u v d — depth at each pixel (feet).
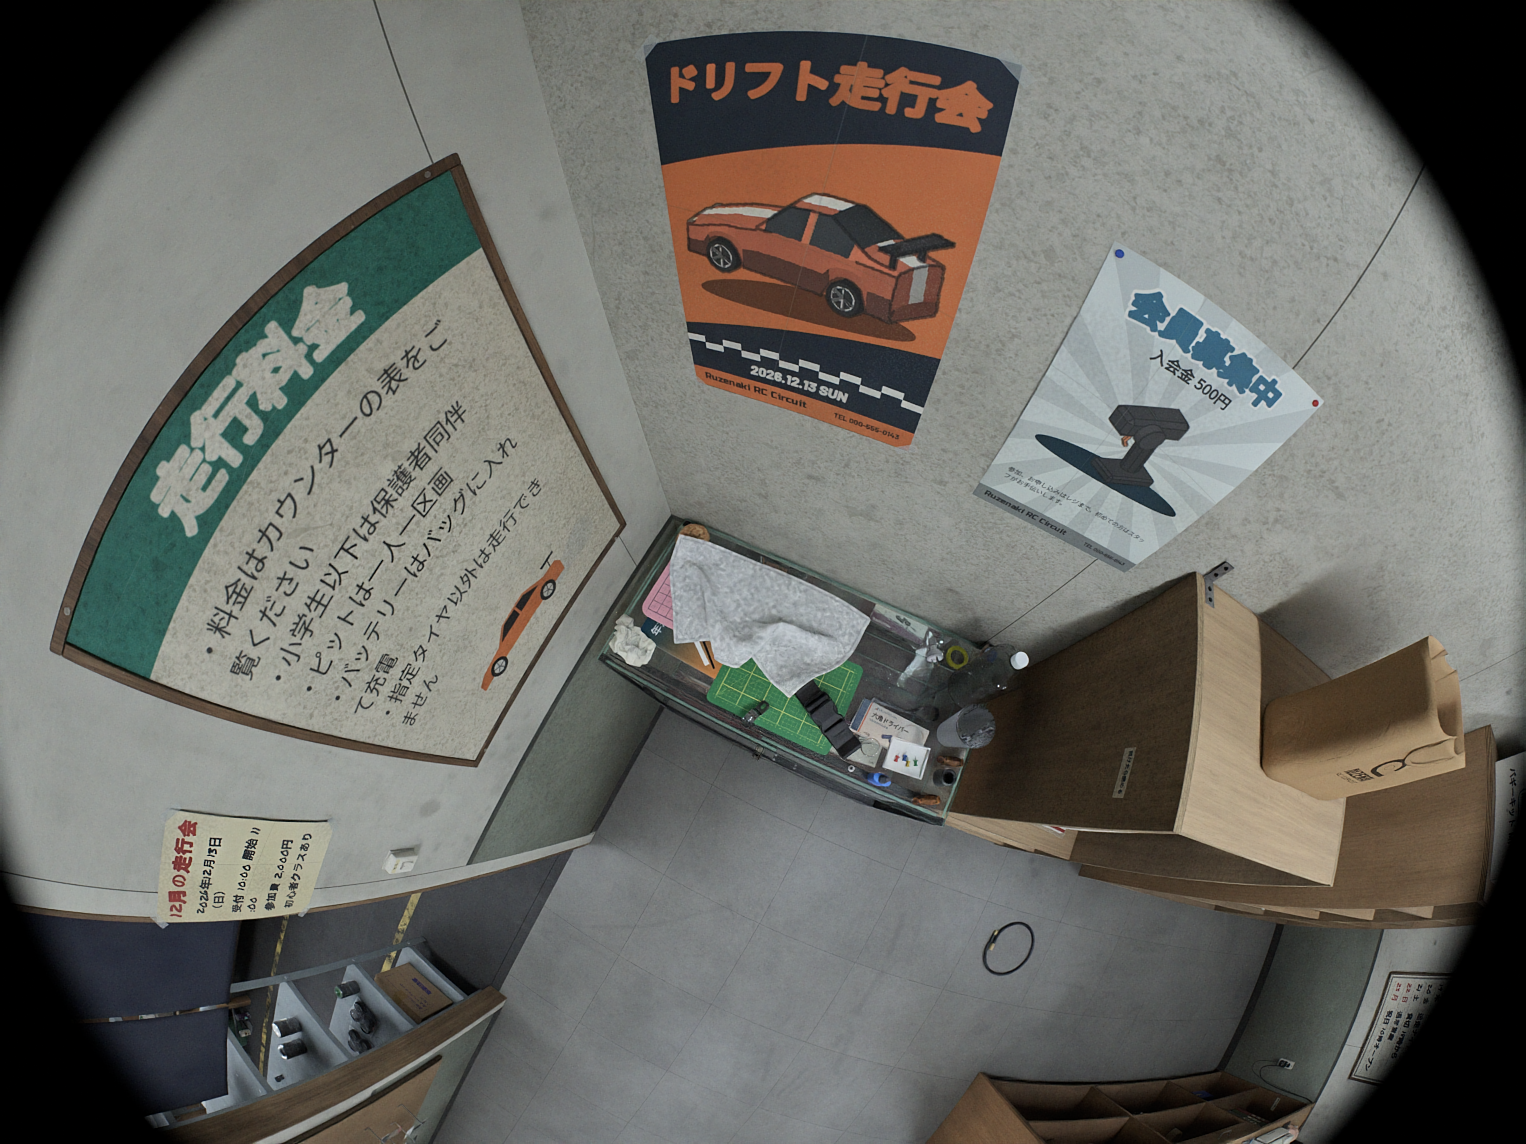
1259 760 1.088
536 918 4.946
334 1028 2.489
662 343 2.100
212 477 0.659
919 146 0.823
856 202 1.084
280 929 4.163
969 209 0.933
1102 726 1.872
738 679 3.214
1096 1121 1.890
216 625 0.781
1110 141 0.513
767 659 3.253
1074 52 0.342
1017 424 1.536
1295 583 1.084
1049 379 1.290
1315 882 0.779
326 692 1.314
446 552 1.768
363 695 1.518
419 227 0.923
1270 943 3.065
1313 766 0.770
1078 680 2.318
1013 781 2.560
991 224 0.944
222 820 0.809
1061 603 2.321
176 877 0.516
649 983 4.582
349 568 1.295
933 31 0.473
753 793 5.694
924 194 0.959
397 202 0.791
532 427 1.958
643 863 5.325
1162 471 1.267
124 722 0.419
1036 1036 3.706
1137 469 1.342
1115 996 3.720
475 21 0.464
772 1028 4.259
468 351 1.413
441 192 0.902
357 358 0.996
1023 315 1.153
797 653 3.262
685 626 3.381
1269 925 3.287
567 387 2.087
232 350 0.569
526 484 2.097
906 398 1.727
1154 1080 2.524
